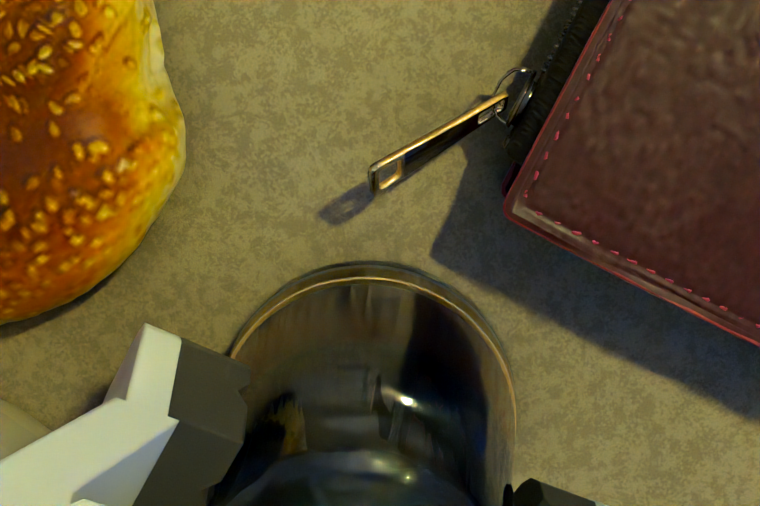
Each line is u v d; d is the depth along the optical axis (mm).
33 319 177
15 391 180
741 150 143
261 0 163
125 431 110
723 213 145
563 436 181
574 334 176
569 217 147
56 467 101
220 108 168
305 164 170
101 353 178
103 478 105
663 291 148
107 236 154
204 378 125
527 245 173
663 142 143
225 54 166
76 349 178
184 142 161
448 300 166
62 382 180
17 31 142
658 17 140
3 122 146
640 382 178
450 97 167
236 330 177
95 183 150
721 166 144
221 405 123
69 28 143
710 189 145
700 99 142
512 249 173
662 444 181
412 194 171
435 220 172
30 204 148
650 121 143
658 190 145
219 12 164
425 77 166
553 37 164
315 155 169
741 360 177
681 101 142
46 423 182
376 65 166
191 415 119
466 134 157
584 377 178
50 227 150
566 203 146
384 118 168
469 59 165
